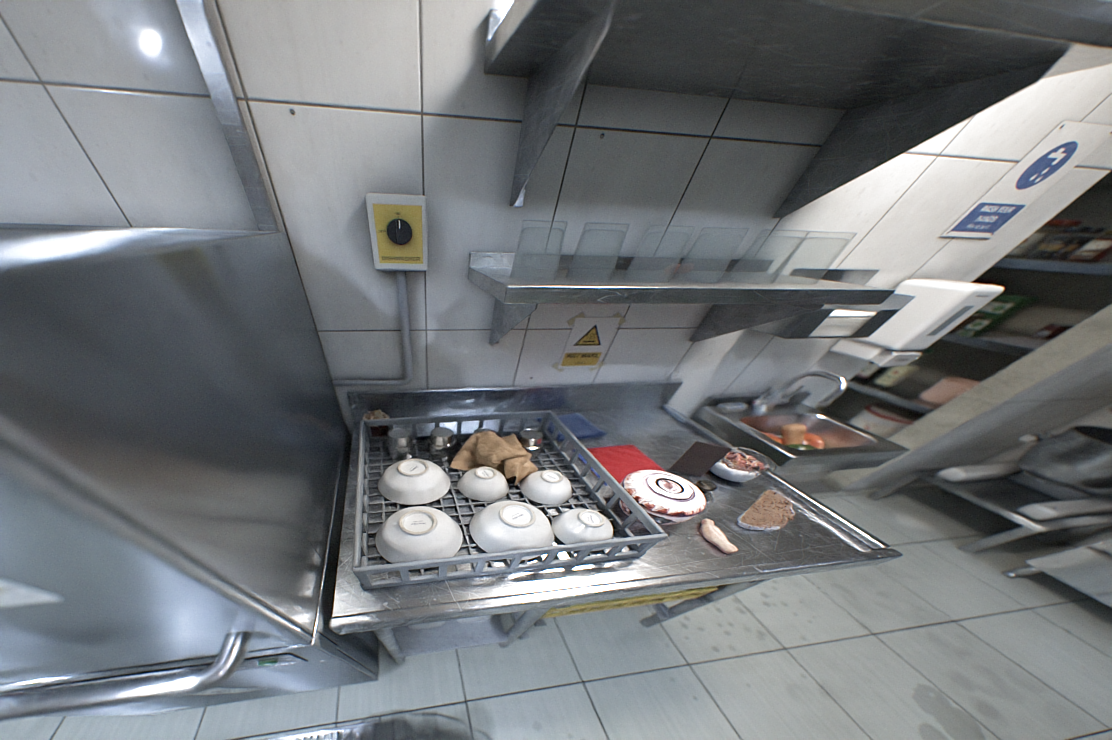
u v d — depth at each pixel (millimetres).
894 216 711
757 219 678
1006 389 1372
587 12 329
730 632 1243
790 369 1051
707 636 1228
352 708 1015
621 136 547
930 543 1639
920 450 1651
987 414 1451
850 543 633
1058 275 1607
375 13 420
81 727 958
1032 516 1425
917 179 658
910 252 783
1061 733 1016
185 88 447
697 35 361
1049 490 1560
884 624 1287
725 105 533
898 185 663
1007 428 1585
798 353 999
